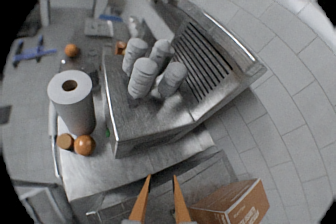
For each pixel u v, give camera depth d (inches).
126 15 60.98
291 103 11.92
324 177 8.21
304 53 9.46
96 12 71.90
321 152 8.93
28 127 30.47
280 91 12.88
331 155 7.80
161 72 14.94
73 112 10.31
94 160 14.89
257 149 16.33
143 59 9.37
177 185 6.73
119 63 14.59
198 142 26.43
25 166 24.07
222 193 12.75
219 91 12.06
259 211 9.37
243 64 7.85
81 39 24.61
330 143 8.02
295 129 11.75
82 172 13.17
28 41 42.32
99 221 7.49
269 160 14.81
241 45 7.67
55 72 47.59
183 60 15.62
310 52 8.83
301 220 9.52
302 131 11.01
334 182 6.91
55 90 8.76
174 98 16.20
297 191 11.04
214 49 11.58
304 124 10.77
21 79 34.21
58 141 11.78
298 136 11.45
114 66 13.90
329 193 7.15
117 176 15.43
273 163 14.31
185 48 14.98
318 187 8.65
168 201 11.58
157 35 34.56
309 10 7.09
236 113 18.74
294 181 11.59
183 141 24.61
